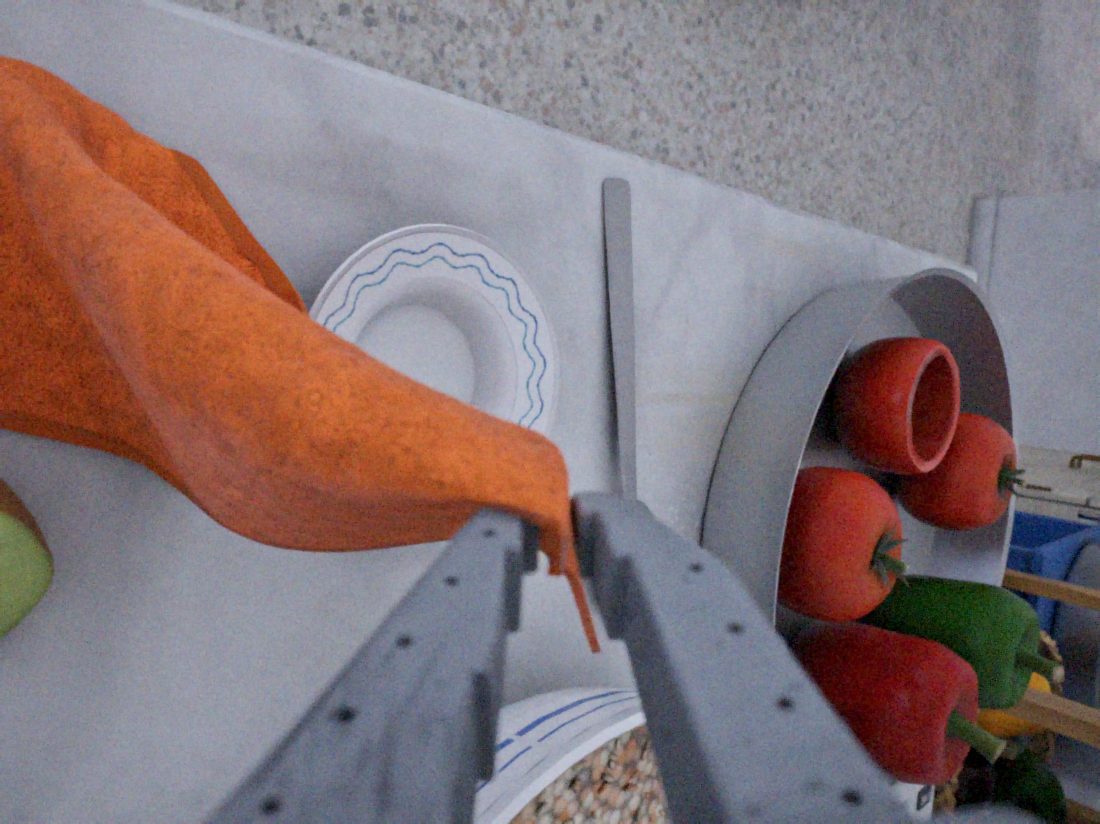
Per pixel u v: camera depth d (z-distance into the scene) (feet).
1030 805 2.745
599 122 4.592
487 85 4.030
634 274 1.111
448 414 0.347
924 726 1.243
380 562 0.880
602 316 1.077
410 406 0.347
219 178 0.718
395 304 0.826
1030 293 8.089
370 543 0.624
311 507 0.459
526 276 0.876
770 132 5.769
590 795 0.886
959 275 1.475
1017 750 2.528
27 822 0.670
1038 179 9.763
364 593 0.870
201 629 0.753
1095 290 7.653
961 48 7.828
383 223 0.836
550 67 4.298
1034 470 5.768
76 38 0.632
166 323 0.400
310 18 3.373
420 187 0.861
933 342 1.413
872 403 1.383
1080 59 10.343
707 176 5.328
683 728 0.225
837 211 6.545
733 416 1.298
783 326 1.390
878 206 7.020
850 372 1.437
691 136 5.168
